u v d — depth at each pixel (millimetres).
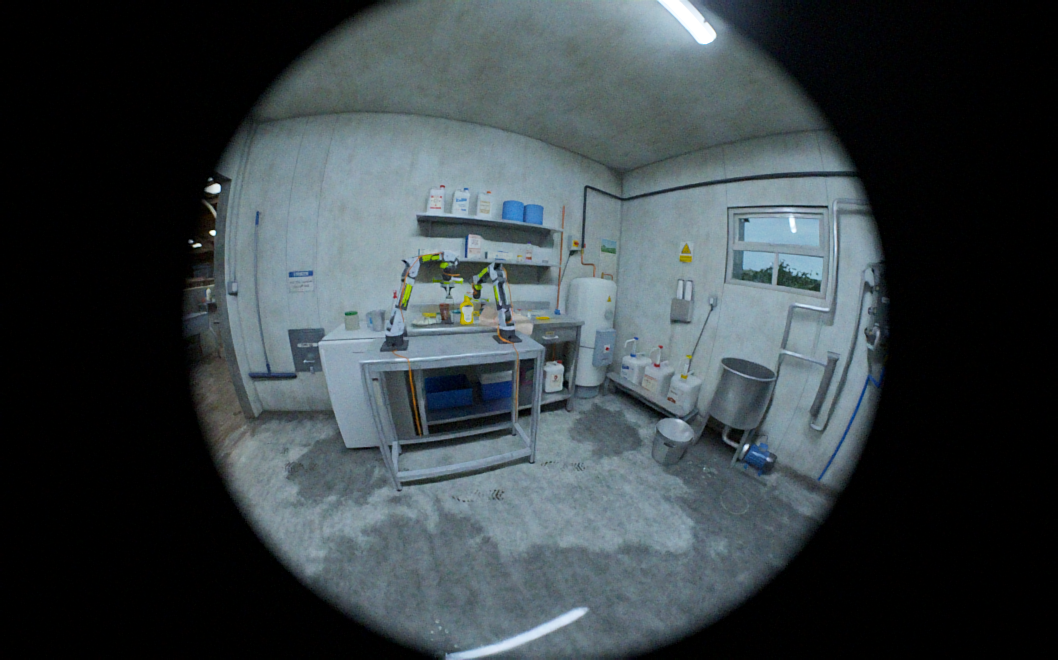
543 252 2270
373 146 1333
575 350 1954
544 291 2364
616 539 827
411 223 1657
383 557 589
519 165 1957
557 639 346
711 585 434
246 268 989
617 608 460
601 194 2458
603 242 2596
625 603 477
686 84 872
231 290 869
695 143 1515
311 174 1137
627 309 2697
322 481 867
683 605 391
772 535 532
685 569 569
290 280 1240
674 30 496
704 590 424
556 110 1469
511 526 922
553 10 531
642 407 2155
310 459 981
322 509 692
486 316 1661
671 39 564
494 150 1815
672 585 508
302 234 1226
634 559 695
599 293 2075
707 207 1670
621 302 2780
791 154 856
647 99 1145
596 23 587
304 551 414
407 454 1331
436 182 1667
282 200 1057
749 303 1431
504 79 1109
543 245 2254
